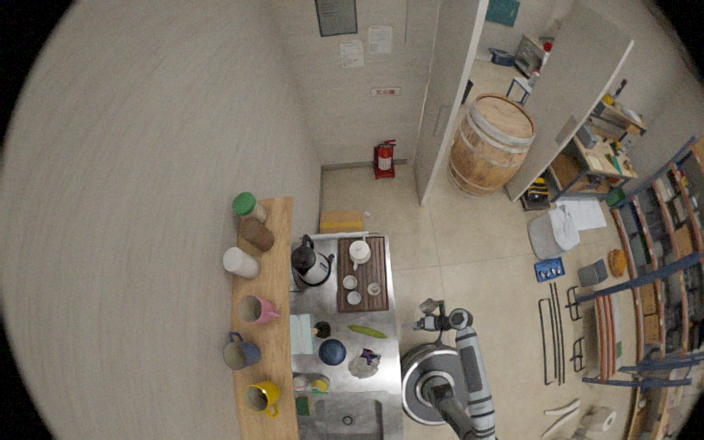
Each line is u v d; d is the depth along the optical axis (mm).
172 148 403
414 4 905
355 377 982
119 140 240
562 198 2230
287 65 1236
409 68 1376
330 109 1710
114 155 234
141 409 201
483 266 1996
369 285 1070
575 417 1242
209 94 519
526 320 1768
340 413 1044
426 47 1203
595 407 1176
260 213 696
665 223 1225
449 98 1141
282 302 637
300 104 1603
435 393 1048
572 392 1385
